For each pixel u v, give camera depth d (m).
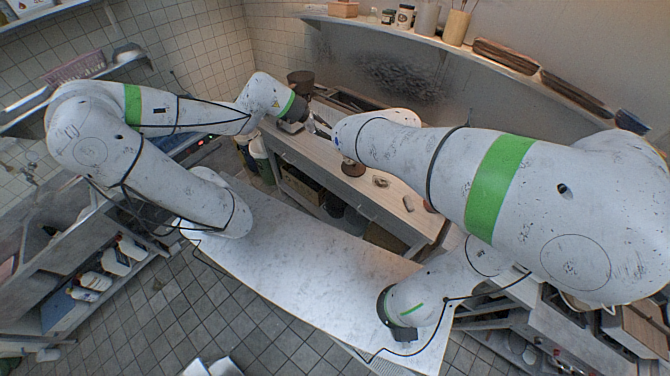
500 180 0.145
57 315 0.725
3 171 0.534
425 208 0.868
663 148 0.326
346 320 0.558
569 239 0.094
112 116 0.201
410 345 0.472
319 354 1.087
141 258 1.194
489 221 0.155
